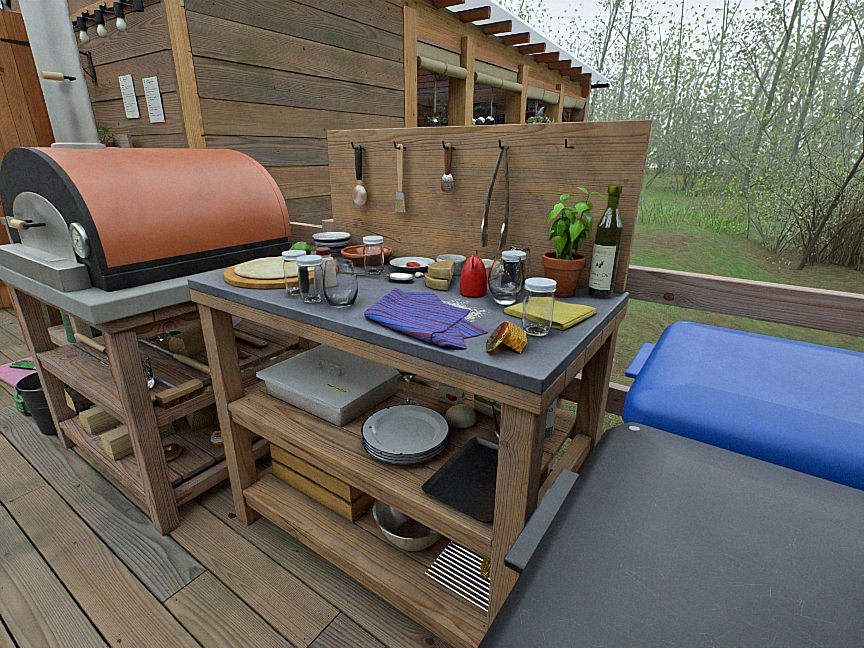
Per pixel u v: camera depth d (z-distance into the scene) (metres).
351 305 1.101
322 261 1.115
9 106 2.721
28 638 1.244
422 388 1.537
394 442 1.198
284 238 1.818
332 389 1.367
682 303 1.229
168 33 2.166
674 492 0.515
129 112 2.543
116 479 1.849
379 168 1.537
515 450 0.832
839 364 0.828
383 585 1.220
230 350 1.413
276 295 1.176
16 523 1.731
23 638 1.244
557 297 1.165
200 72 2.326
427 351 0.871
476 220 1.382
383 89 3.415
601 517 0.489
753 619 0.375
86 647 1.222
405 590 1.205
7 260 1.582
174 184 1.506
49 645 1.227
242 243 1.670
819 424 0.653
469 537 0.984
